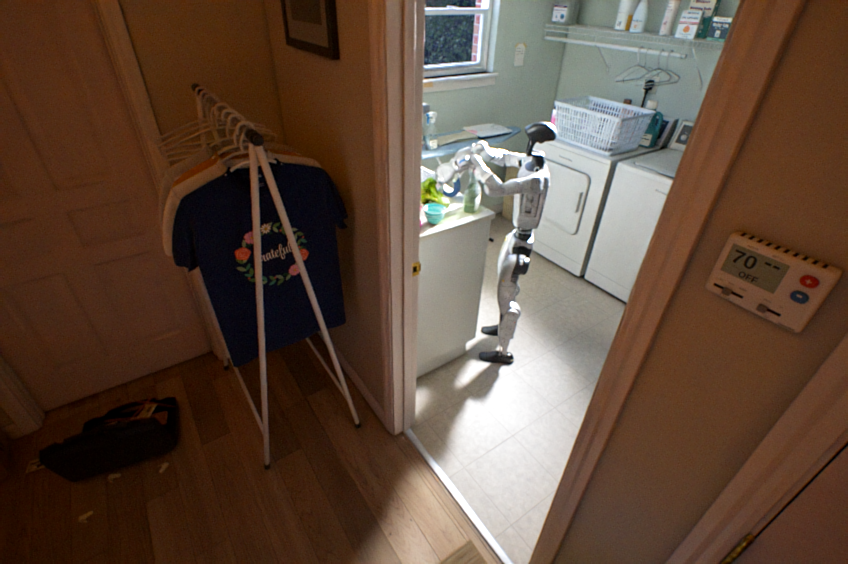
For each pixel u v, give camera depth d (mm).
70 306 1962
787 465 608
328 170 1727
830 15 444
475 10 3055
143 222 1962
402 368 1848
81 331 2039
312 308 1712
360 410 2193
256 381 2333
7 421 1963
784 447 599
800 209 514
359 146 1433
